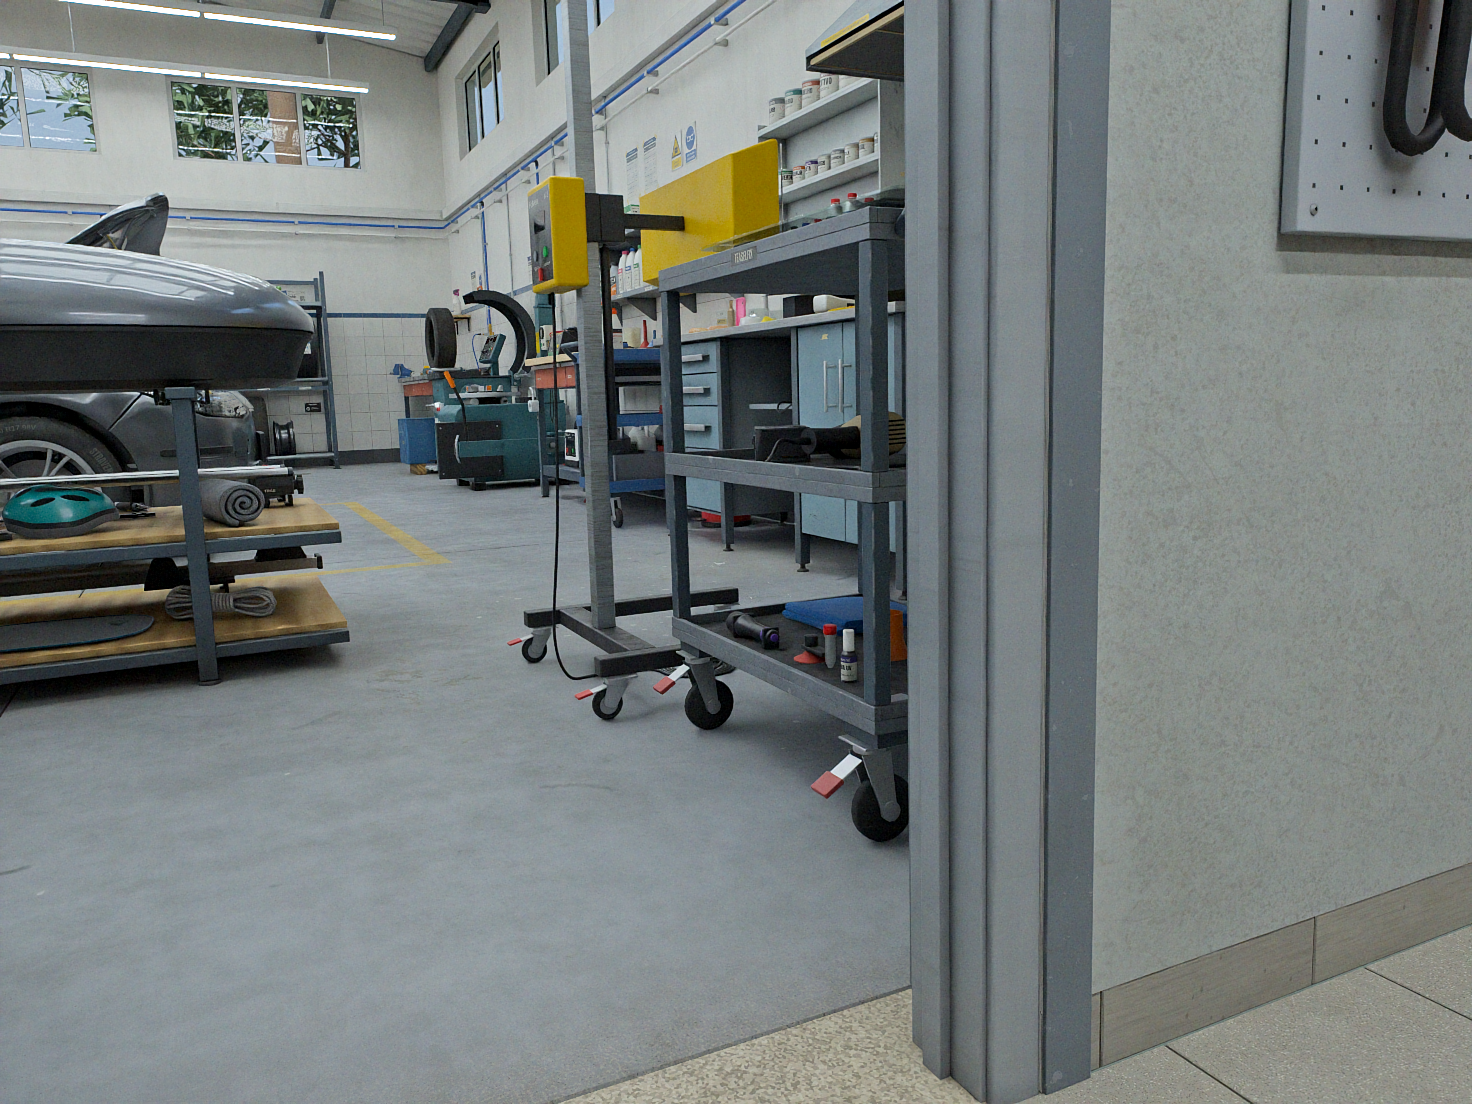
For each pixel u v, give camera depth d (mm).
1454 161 1060
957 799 966
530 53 8387
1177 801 1026
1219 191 959
